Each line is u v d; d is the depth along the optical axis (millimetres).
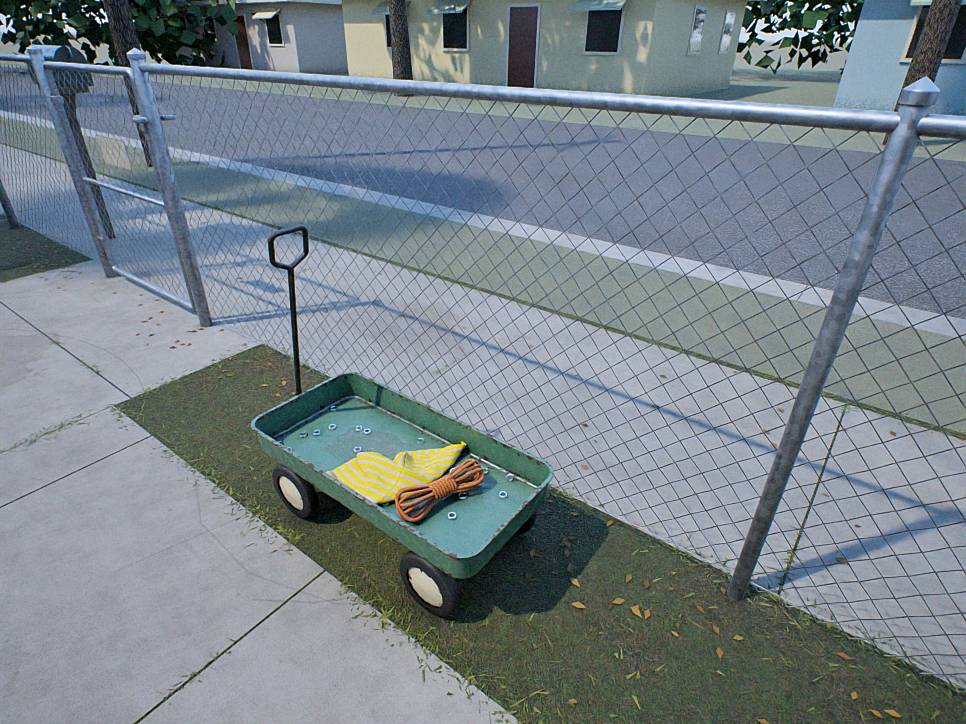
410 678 1308
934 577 1572
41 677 1302
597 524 1732
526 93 1293
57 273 3505
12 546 1634
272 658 1347
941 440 2117
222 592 1506
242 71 1892
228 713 1237
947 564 1612
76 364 2540
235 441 2069
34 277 3444
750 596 1512
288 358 2608
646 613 1461
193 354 2630
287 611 1458
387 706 1253
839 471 1957
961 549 1660
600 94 1197
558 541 1672
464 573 1295
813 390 1160
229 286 3351
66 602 1474
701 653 1370
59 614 1444
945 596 1518
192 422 2168
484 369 2538
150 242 4051
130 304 3112
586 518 1753
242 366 2541
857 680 1316
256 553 1621
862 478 1927
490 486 1579
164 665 1329
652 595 1512
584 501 1817
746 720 1236
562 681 1307
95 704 1250
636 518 1755
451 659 1350
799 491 1868
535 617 1451
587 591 1521
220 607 1466
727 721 1233
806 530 1719
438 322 2955
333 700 1263
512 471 1620
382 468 1567
